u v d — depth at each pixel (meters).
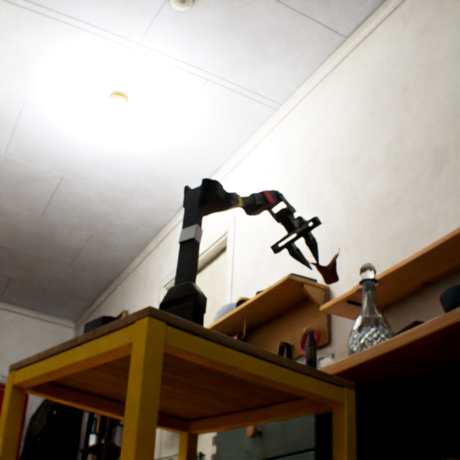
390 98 2.238
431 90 2.021
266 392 1.084
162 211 3.960
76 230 4.229
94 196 3.837
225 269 3.276
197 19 2.558
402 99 2.166
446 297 1.069
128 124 2.929
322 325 2.183
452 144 1.851
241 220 3.126
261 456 1.415
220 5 2.484
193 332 0.832
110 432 3.282
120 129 2.918
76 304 5.409
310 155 2.677
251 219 3.024
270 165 3.012
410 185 1.991
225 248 3.353
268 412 1.155
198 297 1.121
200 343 0.835
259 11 2.503
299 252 1.591
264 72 2.830
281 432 1.374
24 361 1.043
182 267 1.195
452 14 2.012
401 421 1.402
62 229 4.226
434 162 1.910
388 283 1.764
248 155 3.295
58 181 3.703
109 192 3.790
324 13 2.489
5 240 4.413
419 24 2.187
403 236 1.951
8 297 5.379
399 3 2.342
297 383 0.952
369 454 1.308
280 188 2.843
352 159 2.362
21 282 5.065
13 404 1.037
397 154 2.105
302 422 1.315
